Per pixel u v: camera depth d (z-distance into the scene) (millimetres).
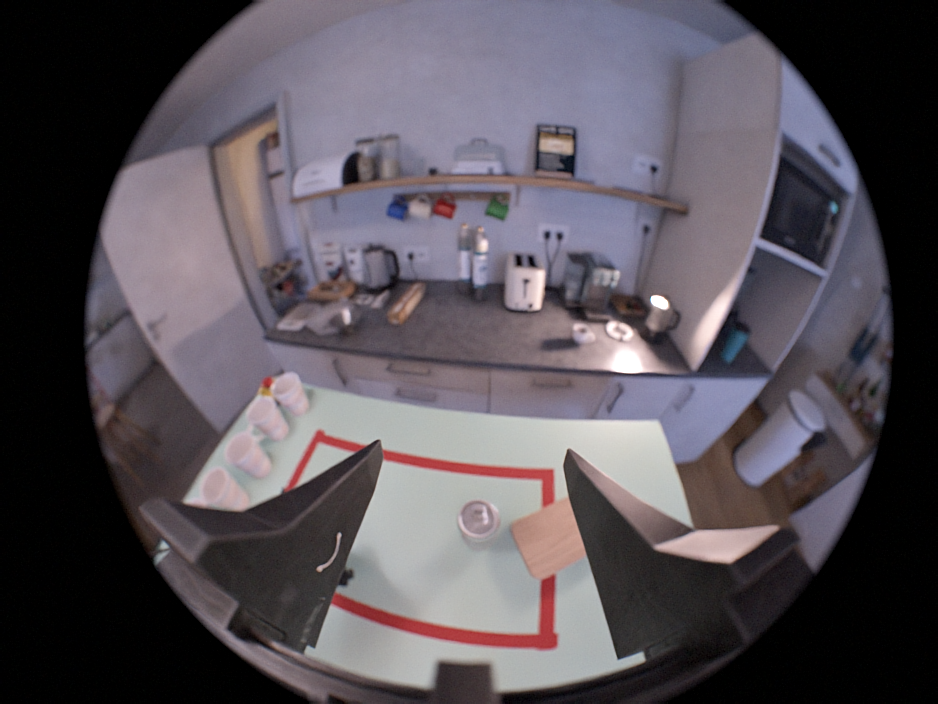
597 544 62
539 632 247
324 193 907
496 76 749
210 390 1213
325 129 890
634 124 788
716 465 1245
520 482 500
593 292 1056
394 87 785
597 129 838
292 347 942
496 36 628
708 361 830
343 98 799
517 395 939
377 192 1094
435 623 259
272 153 1443
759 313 845
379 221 1186
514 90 782
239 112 736
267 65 595
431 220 1169
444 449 564
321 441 544
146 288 659
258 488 400
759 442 1030
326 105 812
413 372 880
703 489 1131
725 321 961
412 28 600
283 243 1984
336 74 715
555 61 677
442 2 516
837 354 773
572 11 505
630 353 875
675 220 894
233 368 1426
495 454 558
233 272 1322
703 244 724
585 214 1073
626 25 497
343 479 64
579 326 921
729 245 587
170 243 769
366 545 363
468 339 930
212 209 1009
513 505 457
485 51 677
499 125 886
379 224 1196
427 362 886
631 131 811
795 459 899
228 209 1156
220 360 1302
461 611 281
